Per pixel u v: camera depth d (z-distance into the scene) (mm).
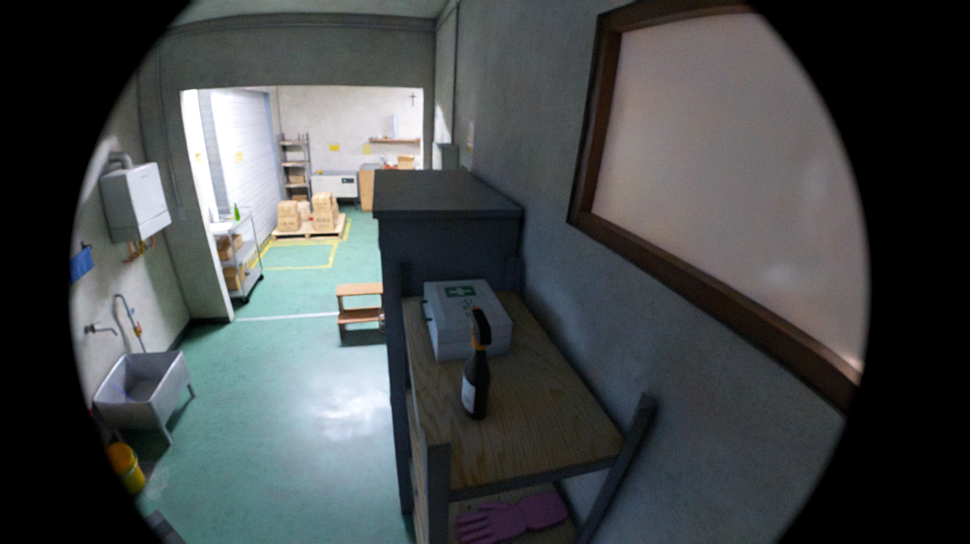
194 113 3347
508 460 648
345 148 7260
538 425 728
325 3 2191
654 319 639
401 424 1520
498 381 843
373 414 2500
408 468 1672
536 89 1048
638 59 674
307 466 2074
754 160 465
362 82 2732
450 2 2124
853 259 338
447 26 2256
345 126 7061
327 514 1814
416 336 991
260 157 5295
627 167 749
